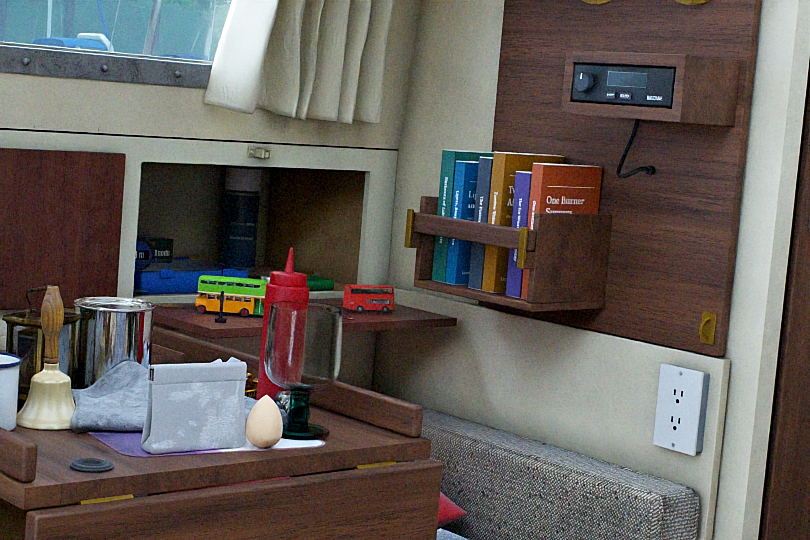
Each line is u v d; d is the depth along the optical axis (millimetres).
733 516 2158
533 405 2414
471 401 2518
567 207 2253
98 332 1881
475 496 2368
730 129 2128
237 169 2809
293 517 1683
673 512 2124
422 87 2634
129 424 1739
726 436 2165
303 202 2862
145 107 2325
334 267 2796
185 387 1670
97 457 1628
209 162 2421
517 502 2300
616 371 2286
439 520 2301
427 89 2625
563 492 2230
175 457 1656
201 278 2318
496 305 2473
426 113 2627
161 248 2714
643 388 2247
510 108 2445
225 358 2130
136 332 1894
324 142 2569
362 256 2662
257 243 2940
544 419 2396
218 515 1615
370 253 2669
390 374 2669
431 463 1819
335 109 2474
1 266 2189
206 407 1687
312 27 2415
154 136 2416
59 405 1749
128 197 2331
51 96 2217
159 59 2332
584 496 2200
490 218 2288
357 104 2542
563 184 2240
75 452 1642
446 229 2300
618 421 2284
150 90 2324
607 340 2298
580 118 2334
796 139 2109
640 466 2253
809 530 2265
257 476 1674
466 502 2383
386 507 1775
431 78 2617
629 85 2105
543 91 2391
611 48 2287
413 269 2656
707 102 2075
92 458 1596
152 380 1645
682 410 2167
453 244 2348
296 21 2378
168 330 2255
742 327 2143
